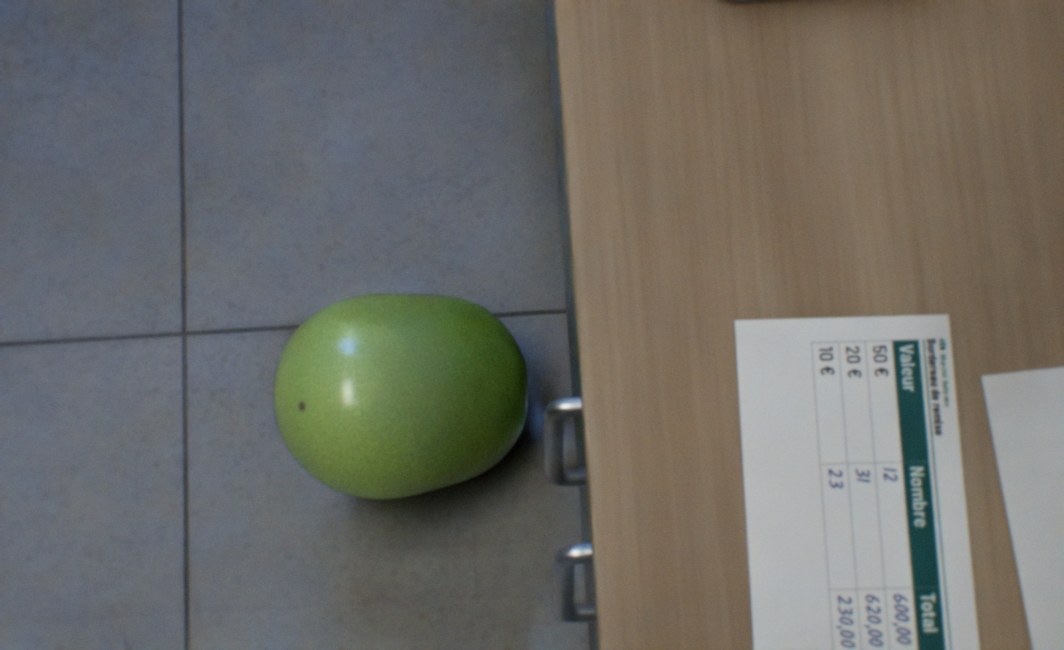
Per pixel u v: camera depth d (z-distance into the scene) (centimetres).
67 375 207.7
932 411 111.5
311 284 210.5
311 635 199.7
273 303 209.9
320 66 217.8
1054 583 108.7
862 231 114.7
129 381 207.5
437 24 219.2
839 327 113.0
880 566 109.0
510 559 201.9
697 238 114.6
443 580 201.3
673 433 111.3
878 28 118.4
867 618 108.2
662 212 115.1
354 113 216.1
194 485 204.2
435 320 191.2
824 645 107.7
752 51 118.0
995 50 118.0
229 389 207.2
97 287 210.4
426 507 203.5
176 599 200.8
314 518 203.2
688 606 108.4
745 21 118.6
